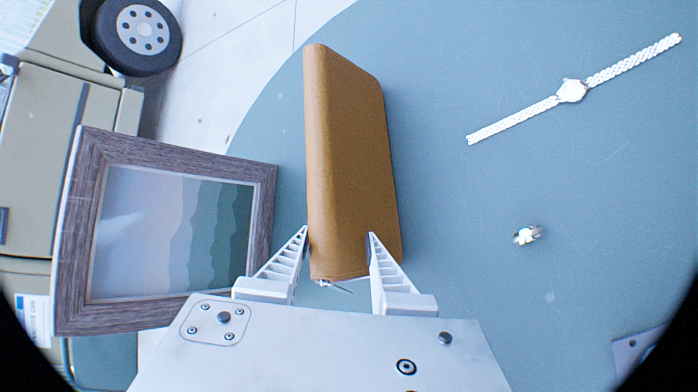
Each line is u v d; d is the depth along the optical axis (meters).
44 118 1.672
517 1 0.299
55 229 1.609
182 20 2.668
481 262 0.263
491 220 0.267
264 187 0.416
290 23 1.730
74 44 1.861
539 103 0.265
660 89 0.215
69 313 0.230
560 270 0.227
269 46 1.793
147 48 2.255
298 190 0.406
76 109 1.820
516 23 0.295
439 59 0.334
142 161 0.304
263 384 0.107
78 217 0.252
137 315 0.274
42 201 1.590
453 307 0.266
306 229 0.248
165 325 0.292
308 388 0.107
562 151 0.248
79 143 0.262
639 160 0.214
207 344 0.120
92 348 0.661
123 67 2.154
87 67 1.918
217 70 2.075
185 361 0.111
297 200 0.402
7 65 1.420
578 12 0.264
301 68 0.461
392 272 0.202
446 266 0.279
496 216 0.265
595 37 0.251
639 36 0.231
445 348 0.131
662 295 0.182
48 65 1.740
